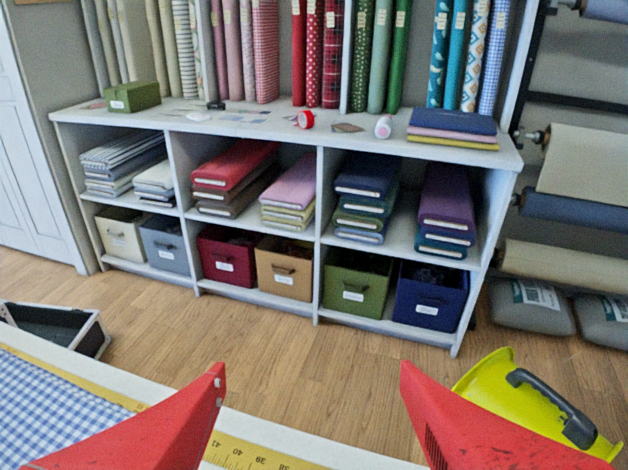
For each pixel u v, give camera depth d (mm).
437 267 1677
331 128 1332
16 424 373
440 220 1308
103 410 396
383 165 1496
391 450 1246
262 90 1613
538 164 1661
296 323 1764
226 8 1479
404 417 1353
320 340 1676
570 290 1914
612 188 1341
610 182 1333
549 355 1589
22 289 1923
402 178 1873
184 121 1411
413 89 1637
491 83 1317
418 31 1508
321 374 1520
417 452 1238
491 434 95
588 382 1457
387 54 1410
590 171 1340
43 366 446
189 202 1674
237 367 1543
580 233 1755
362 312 1646
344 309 1670
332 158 1442
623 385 1433
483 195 1539
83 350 1447
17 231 2113
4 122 1670
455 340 1546
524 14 1209
